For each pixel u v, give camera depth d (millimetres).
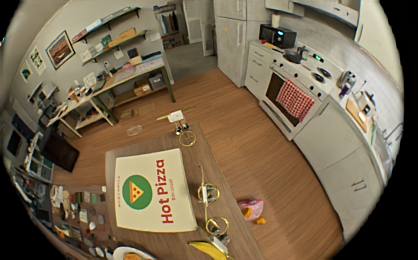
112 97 2050
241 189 966
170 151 441
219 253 144
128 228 217
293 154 1083
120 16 1115
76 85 1477
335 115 535
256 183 976
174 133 548
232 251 153
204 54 3118
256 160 1166
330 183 488
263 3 1067
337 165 459
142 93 1912
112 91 1914
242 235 199
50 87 989
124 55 1655
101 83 1411
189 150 479
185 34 4210
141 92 1891
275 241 396
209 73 2537
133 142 1532
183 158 455
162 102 2065
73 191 354
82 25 945
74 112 1757
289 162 1032
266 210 723
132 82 2048
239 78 1892
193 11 3357
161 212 267
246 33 1348
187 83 2373
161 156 427
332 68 711
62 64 1072
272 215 657
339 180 377
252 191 923
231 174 1109
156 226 224
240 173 1098
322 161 673
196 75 2542
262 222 598
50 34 586
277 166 1047
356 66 384
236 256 131
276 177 959
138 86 2023
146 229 210
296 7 725
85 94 1268
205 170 409
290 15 1006
